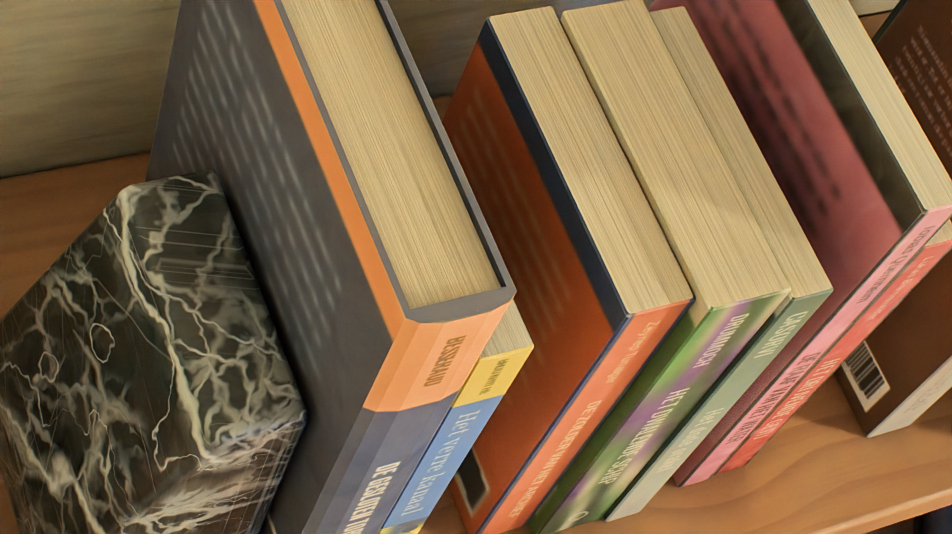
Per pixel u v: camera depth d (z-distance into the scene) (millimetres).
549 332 566
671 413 597
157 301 535
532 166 552
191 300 535
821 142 565
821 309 584
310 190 496
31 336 580
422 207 473
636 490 657
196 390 522
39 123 669
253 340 534
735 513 698
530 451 598
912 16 650
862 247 557
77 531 559
